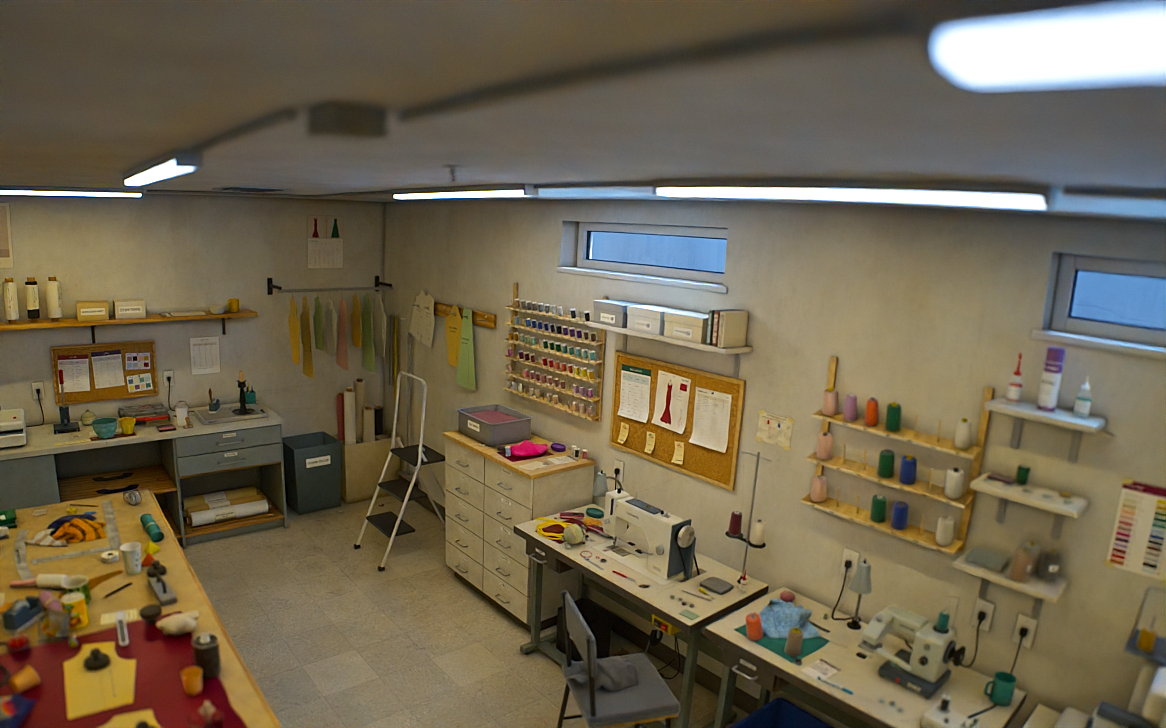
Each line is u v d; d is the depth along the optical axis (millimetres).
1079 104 677
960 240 2387
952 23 434
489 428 4108
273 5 543
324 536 5024
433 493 5585
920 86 698
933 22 443
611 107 991
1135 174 1088
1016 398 2190
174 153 1678
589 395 3923
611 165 1858
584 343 4011
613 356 3840
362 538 5045
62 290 4314
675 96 881
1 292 4070
